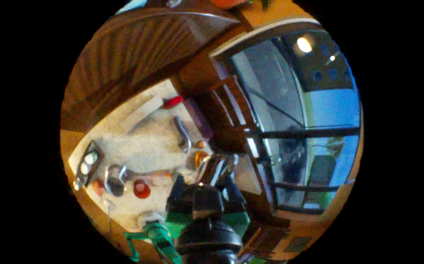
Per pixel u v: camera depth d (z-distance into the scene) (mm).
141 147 445
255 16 456
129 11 123
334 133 613
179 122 545
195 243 54
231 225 82
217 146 1584
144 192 430
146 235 304
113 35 160
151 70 717
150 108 363
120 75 465
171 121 521
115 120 374
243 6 433
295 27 411
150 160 466
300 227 1369
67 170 306
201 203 90
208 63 944
